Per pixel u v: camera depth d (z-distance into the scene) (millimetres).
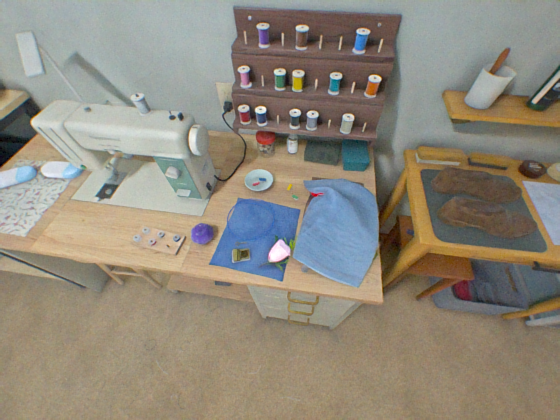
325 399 1115
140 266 690
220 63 784
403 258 883
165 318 1312
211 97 892
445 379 1154
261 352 1220
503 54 596
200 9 670
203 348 1232
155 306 1346
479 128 836
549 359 1196
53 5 717
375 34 646
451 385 1141
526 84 702
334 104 686
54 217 781
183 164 658
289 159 920
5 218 779
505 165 846
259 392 1131
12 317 1319
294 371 1175
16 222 771
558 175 830
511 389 1131
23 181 859
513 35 615
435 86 744
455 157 850
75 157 716
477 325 1283
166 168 684
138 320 1307
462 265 1007
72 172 858
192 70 818
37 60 652
